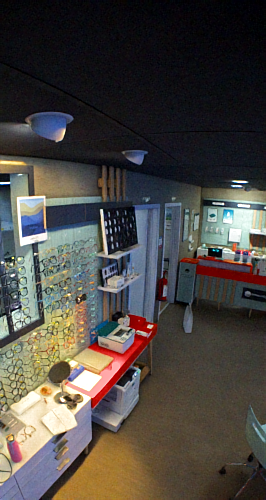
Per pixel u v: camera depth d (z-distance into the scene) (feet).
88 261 7.470
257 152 3.837
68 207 6.011
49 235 5.913
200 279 15.781
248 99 1.703
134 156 4.804
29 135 3.280
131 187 9.288
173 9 0.786
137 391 8.679
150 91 1.816
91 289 7.494
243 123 2.380
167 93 1.830
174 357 11.512
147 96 1.932
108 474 6.231
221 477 5.711
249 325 13.833
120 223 8.078
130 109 2.306
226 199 19.243
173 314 15.763
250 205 18.170
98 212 7.125
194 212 18.851
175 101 2.001
